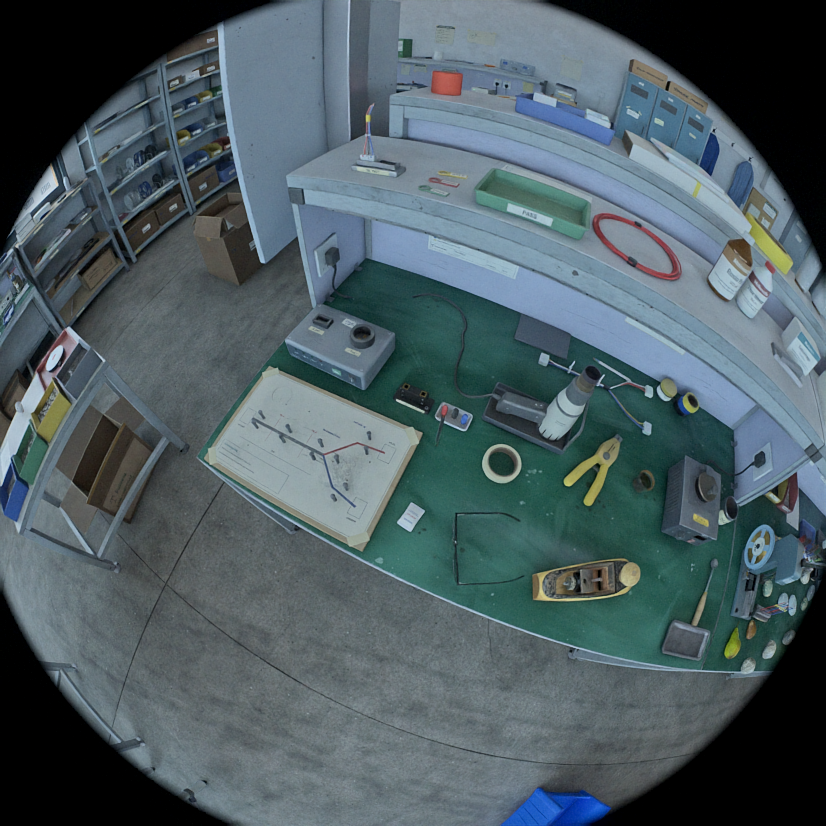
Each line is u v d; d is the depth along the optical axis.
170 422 1.605
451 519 0.684
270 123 0.534
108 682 0.886
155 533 1.335
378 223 0.908
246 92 0.413
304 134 0.645
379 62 0.644
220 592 1.252
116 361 1.786
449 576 0.632
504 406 0.766
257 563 1.327
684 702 0.943
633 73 1.299
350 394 0.806
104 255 1.934
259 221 0.700
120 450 1.200
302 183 0.584
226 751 0.867
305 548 1.373
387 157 0.617
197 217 1.702
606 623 0.579
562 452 0.740
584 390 0.607
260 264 2.144
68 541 1.221
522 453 0.754
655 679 1.062
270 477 0.694
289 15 0.288
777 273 0.431
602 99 1.995
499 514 0.691
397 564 0.639
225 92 0.377
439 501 0.700
